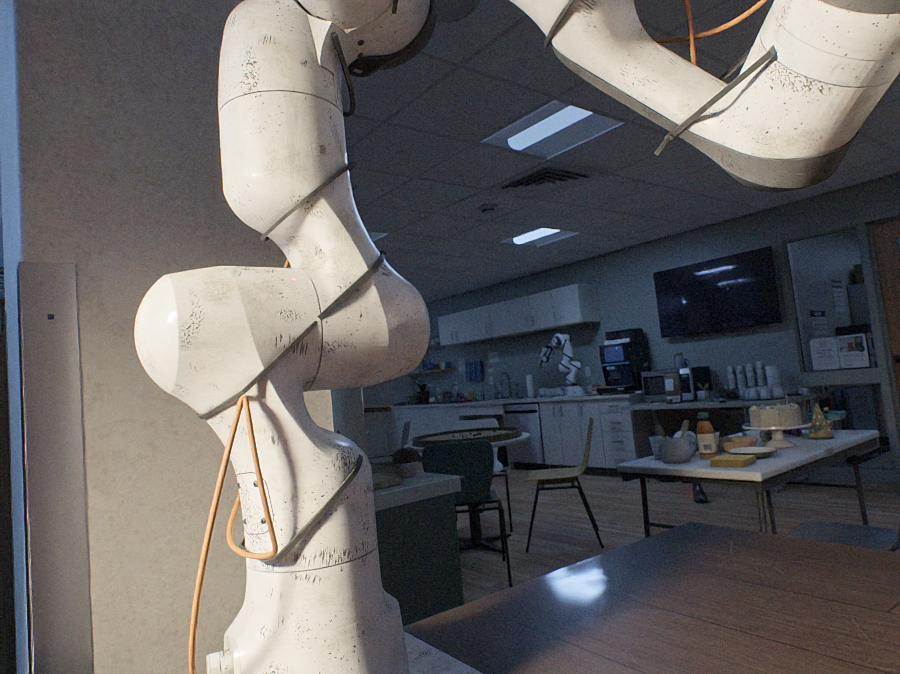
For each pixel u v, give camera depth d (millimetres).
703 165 4213
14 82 666
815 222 5328
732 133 471
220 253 775
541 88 2855
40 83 675
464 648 657
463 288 8728
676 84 493
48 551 624
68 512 639
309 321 486
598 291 7181
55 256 662
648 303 6655
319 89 518
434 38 2359
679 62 507
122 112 724
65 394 651
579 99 3008
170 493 703
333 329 497
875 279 5025
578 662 601
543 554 3879
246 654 463
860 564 797
